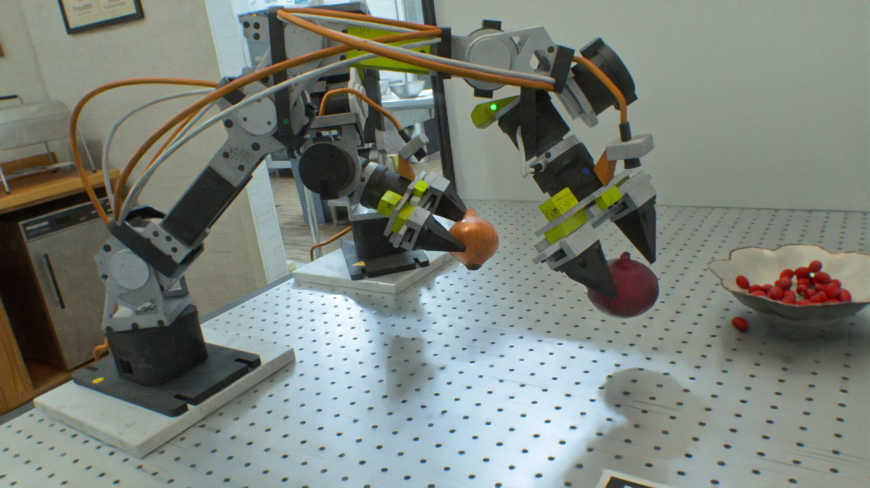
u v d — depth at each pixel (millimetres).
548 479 533
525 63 629
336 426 651
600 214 669
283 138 658
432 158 7149
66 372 2745
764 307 719
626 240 1065
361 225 1045
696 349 701
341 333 865
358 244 1061
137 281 700
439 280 1005
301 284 1072
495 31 626
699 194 1180
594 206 653
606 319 799
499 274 995
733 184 1141
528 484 531
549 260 631
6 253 2667
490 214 1326
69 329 2710
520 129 662
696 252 973
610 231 1120
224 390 720
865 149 1013
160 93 2603
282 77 630
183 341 751
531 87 593
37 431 722
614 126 1227
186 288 782
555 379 686
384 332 849
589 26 1192
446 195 880
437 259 1055
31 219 2555
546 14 1230
